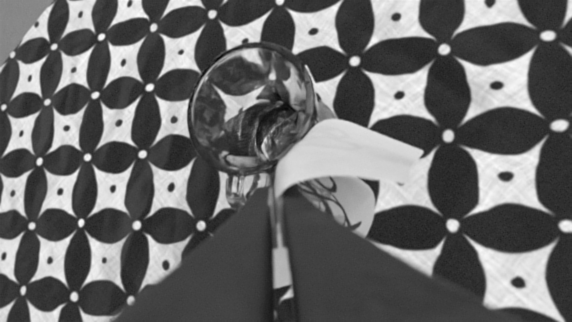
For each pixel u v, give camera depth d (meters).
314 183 0.142
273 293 0.062
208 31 0.276
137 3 0.304
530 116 0.197
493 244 0.193
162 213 0.261
